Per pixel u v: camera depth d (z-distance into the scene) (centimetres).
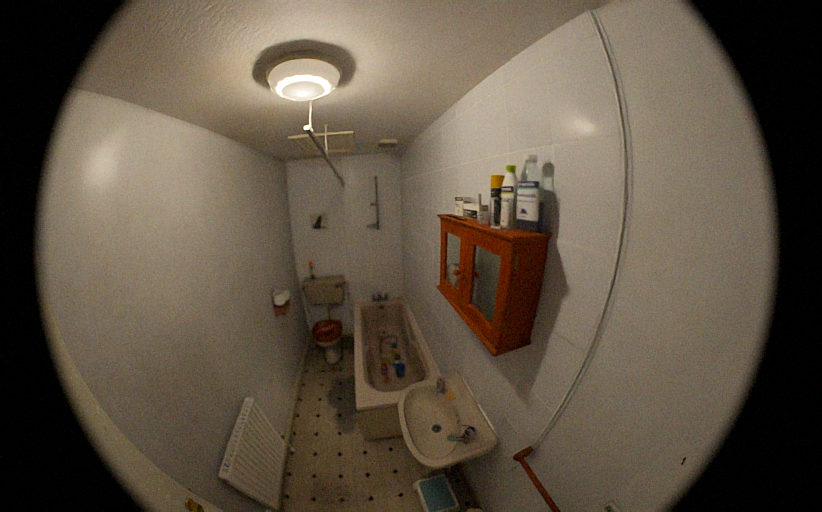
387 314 289.1
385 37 45.8
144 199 43.3
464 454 68.9
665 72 11.3
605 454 22.9
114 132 19.9
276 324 176.2
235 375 93.9
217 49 29.8
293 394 172.4
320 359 241.2
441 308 149.6
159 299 50.1
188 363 58.4
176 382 46.3
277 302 176.0
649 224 25.0
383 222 272.4
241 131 101.6
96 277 18.4
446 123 113.6
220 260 102.8
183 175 67.5
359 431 148.1
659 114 17.0
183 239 70.1
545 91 44.1
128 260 35.0
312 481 92.9
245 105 71.2
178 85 34.4
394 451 129.6
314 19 33.2
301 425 145.4
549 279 54.2
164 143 49.9
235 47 32.9
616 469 17.0
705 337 10.1
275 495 60.9
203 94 48.1
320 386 198.0
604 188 34.5
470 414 92.2
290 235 248.1
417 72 68.4
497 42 44.7
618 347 30.7
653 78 14.7
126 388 18.8
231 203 117.4
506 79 58.2
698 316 12.8
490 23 36.5
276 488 66.7
